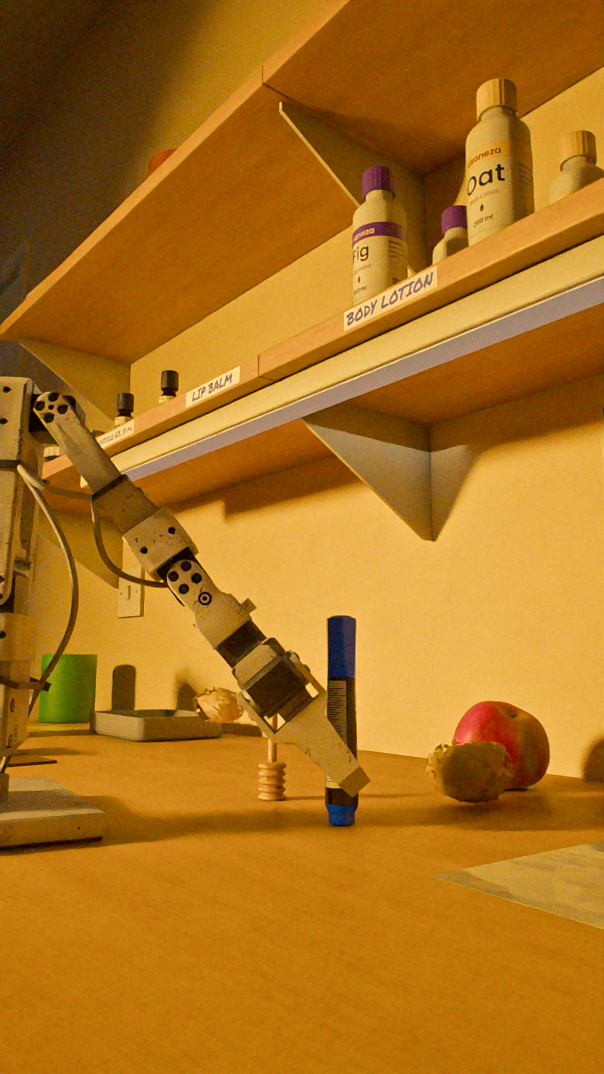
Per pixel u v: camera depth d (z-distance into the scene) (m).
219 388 0.784
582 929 0.298
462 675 0.816
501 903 0.330
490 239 0.530
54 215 1.958
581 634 0.714
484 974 0.254
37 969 0.257
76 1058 0.199
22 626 0.487
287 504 1.082
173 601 1.300
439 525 0.861
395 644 0.895
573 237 0.492
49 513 0.477
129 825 0.484
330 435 0.792
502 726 0.620
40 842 0.427
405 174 0.912
